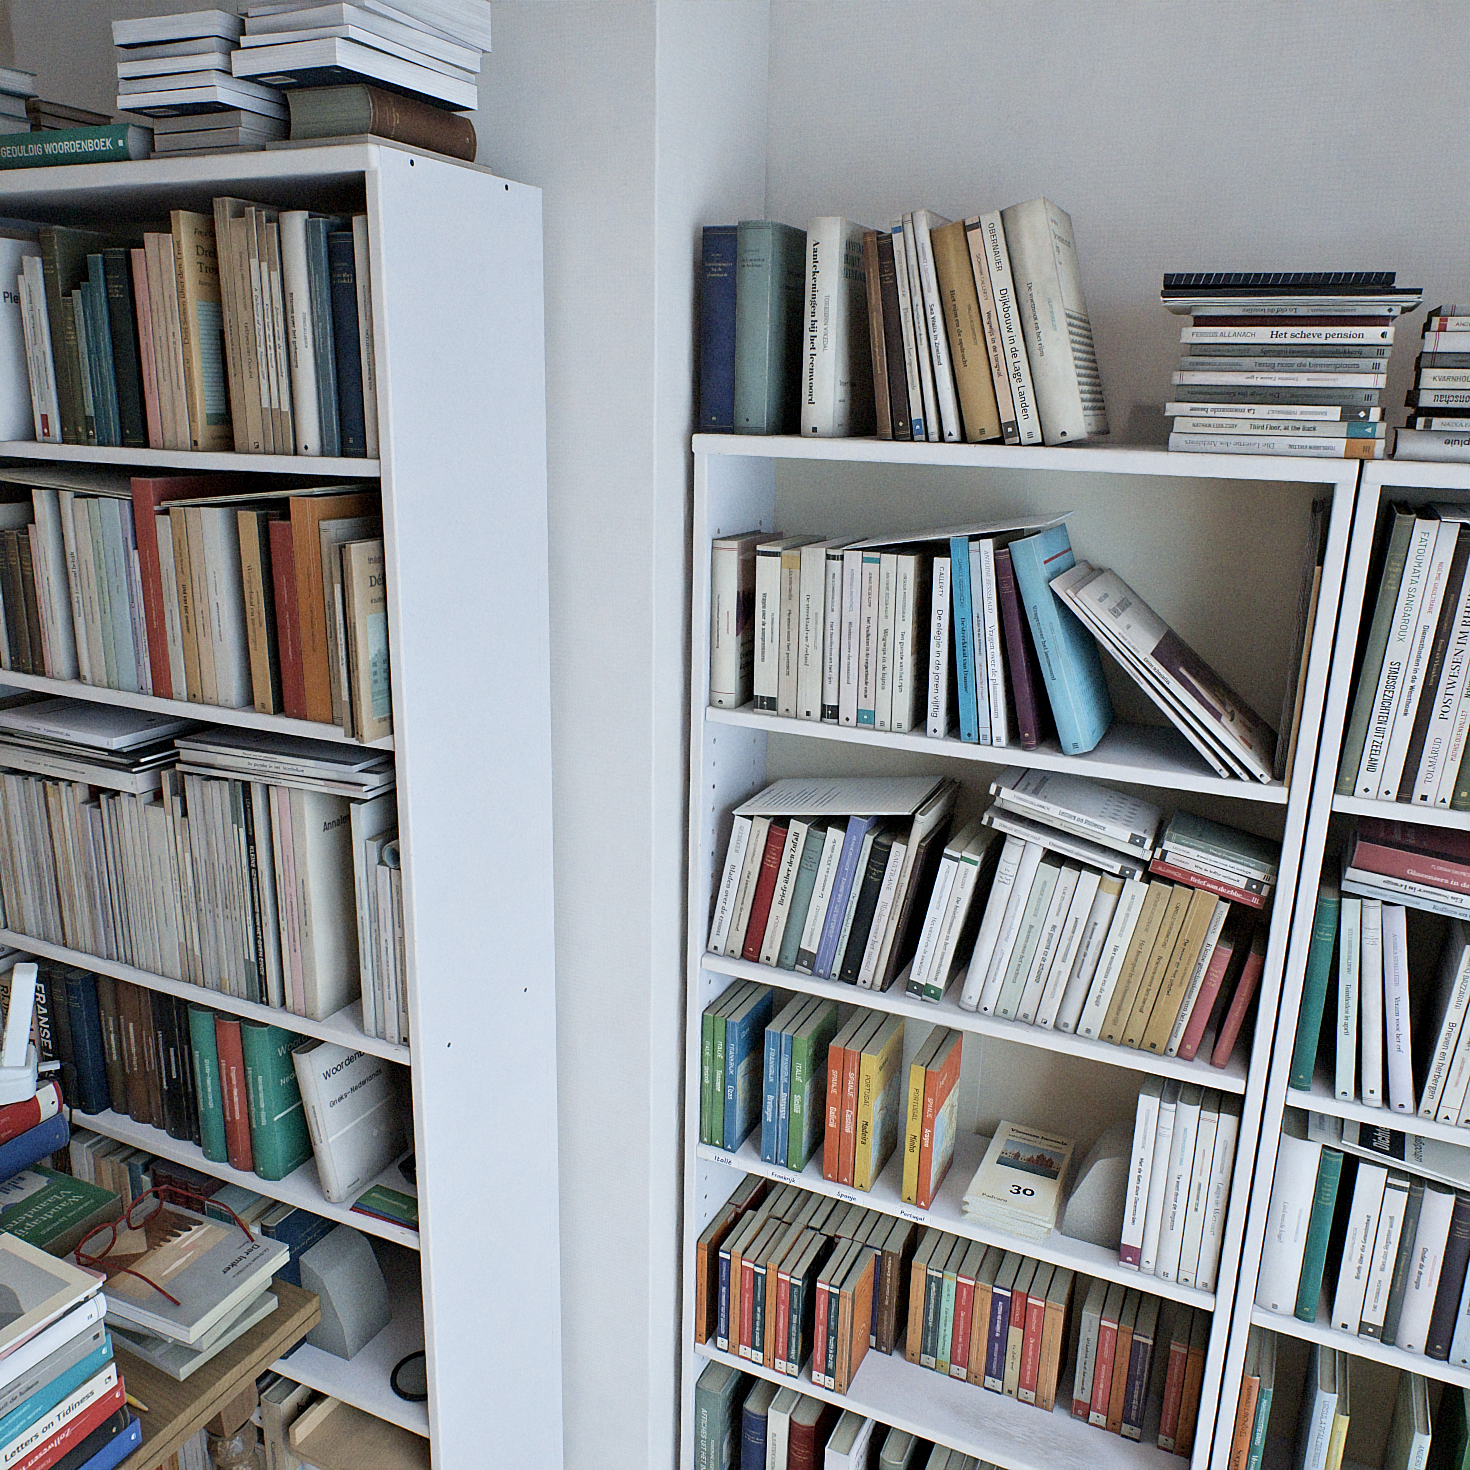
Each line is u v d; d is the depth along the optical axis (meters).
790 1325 1.780
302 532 1.354
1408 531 1.227
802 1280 1.758
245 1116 1.630
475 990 1.529
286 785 1.445
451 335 1.326
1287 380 1.229
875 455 1.420
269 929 1.520
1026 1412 1.749
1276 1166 1.437
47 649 1.575
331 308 1.276
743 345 1.470
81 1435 1.224
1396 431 1.301
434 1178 1.502
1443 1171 1.366
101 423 1.445
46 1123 1.698
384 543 1.298
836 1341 1.756
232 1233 1.508
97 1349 1.232
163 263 1.349
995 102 1.512
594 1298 1.840
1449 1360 1.399
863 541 1.534
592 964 1.698
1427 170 1.345
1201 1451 1.544
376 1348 1.733
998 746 1.456
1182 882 1.411
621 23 1.377
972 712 1.459
